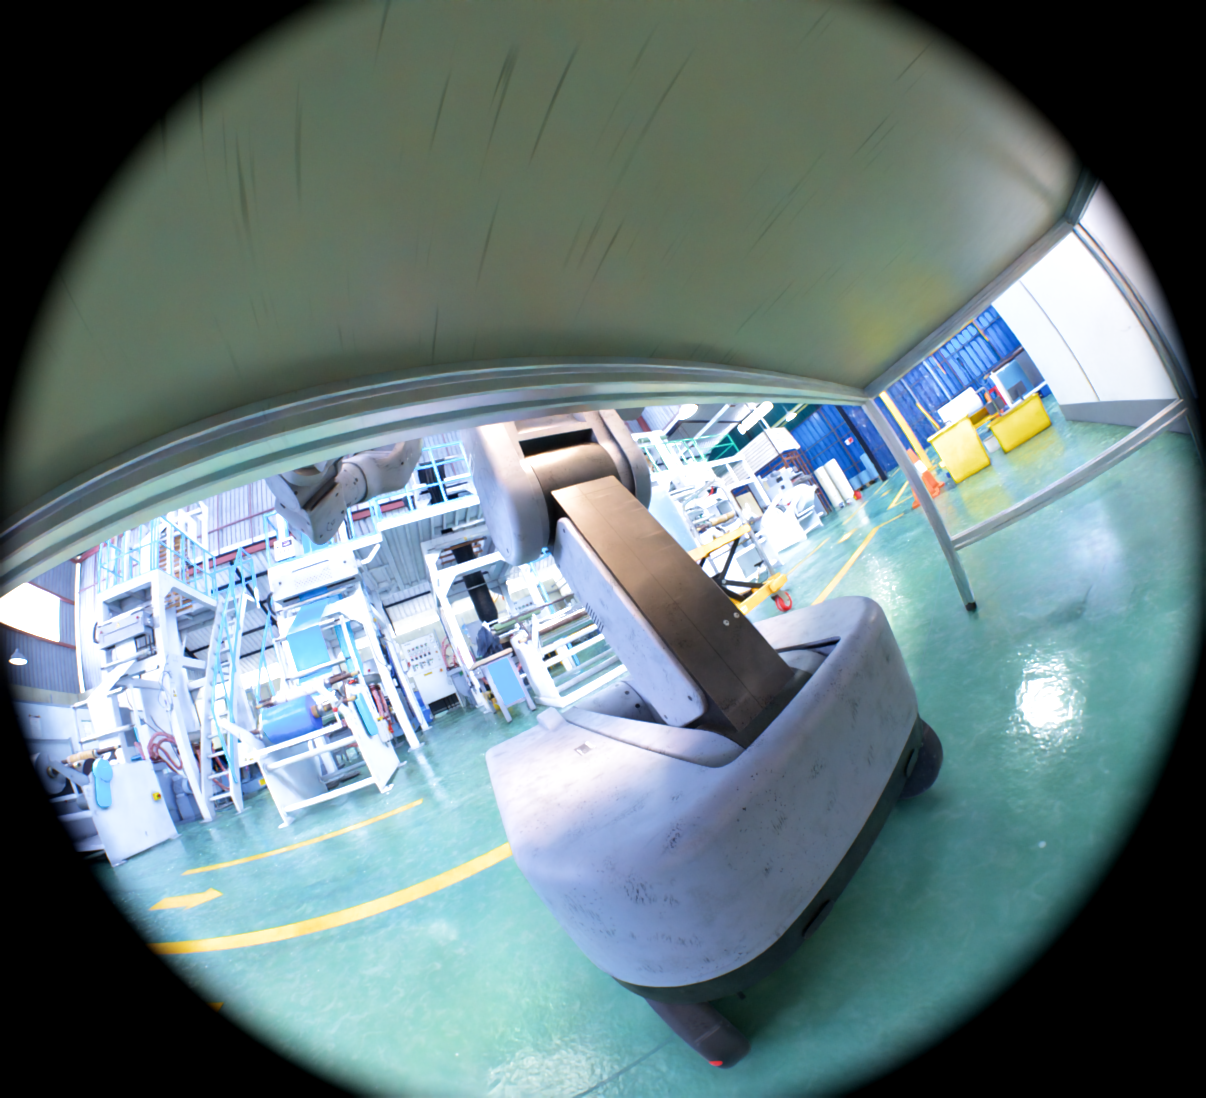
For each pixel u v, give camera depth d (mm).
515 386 218
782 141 114
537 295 188
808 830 169
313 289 109
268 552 3173
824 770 194
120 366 54
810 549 3977
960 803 239
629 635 348
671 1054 104
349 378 170
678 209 158
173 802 1341
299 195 66
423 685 6201
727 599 354
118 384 58
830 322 361
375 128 59
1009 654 388
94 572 3058
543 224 142
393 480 608
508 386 216
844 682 237
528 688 4862
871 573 1553
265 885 525
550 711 568
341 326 137
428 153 81
